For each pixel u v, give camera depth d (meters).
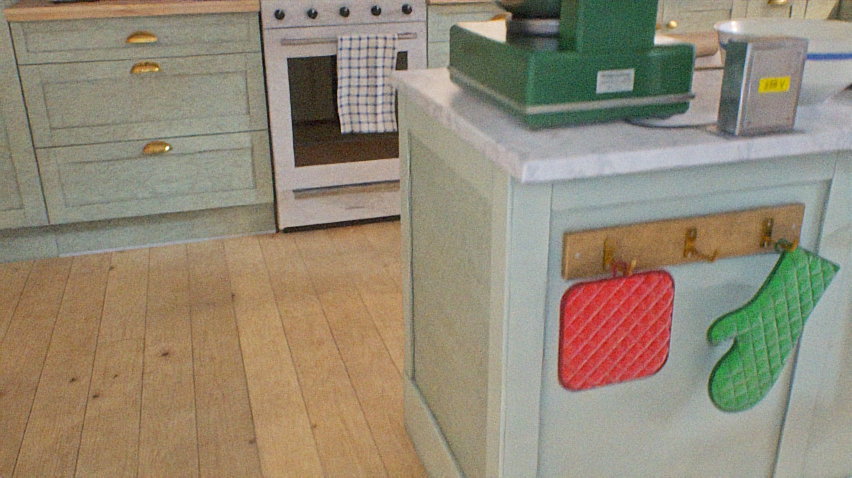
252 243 3.046
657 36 1.255
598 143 1.113
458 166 1.312
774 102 1.118
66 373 2.187
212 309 2.535
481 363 1.345
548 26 1.263
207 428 1.944
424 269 1.632
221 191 2.968
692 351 1.332
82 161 2.783
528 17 1.281
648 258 1.214
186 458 1.837
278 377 2.156
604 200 1.163
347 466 1.804
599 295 1.161
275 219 3.286
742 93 1.100
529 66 1.129
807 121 1.217
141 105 2.779
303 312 2.509
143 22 2.677
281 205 3.026
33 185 2.765
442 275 1.509
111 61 2.692
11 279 2.764
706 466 1.444
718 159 1.116
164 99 2.793
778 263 1.242
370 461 1.819
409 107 1.563
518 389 1.245
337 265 2.845
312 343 2.326
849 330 1.422
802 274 1.250
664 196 1.191
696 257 1.240
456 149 1.311
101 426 1.956
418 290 1.700
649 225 1.193
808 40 1.100
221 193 2.965
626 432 1.356
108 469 1.803
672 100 1.208
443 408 1.617
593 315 1.170
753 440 1.454
